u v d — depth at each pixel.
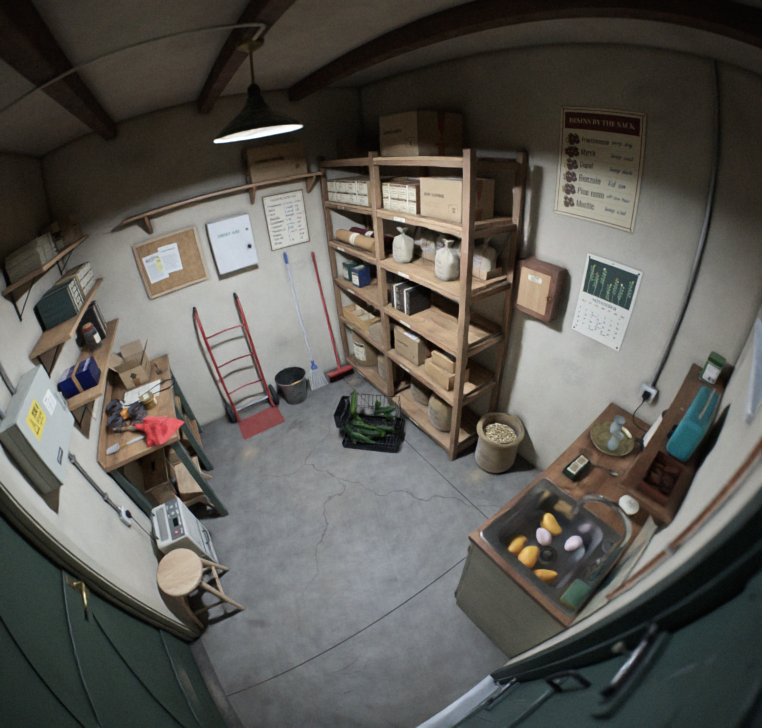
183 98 1.508
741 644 0.120
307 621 1.566
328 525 2.106
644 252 1.242
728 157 0.730
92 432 1.468
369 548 1.965
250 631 1.482
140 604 1.049
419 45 1.047
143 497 1.695
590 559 0.993
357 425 2.716
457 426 2.301
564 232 1.549
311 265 2.889
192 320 2.455
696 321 1.140
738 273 0.900
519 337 2.101
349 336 3.514
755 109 0.494
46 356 1.157
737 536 0.237
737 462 0.409
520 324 2.053
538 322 1.928
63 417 1.014
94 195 1.560
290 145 2.092
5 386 0.722
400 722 1.084
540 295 1.722
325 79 1.590
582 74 1.048
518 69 1.275
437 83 1.710
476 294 1.796
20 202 0.924
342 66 1.419
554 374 1.967
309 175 2.279
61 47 0.269
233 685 1.184
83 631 0.595
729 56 0.401
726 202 0.831
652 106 0.889
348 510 2.203
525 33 0.982
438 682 1.267
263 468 2.511
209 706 0.987
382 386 3.147
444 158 1.440
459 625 1.531
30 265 0.877
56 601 0.568
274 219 2.485
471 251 1.597
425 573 1.811
